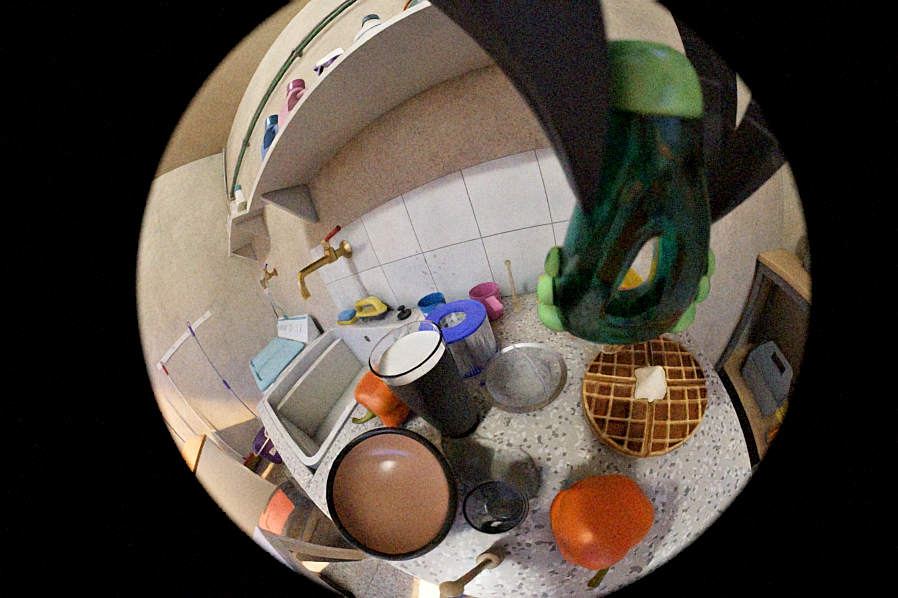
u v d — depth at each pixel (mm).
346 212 450
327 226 490
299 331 737
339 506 63
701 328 336
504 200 351
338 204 443
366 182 396
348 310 602
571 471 109
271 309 1099
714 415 55
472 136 306
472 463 148
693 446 51
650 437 89
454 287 475
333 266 555
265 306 1142
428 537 53
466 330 248
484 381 228
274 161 209
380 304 524
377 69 146
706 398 73
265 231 596
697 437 55
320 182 418
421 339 175
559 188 313
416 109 289
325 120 209
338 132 278
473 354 253
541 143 285
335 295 627
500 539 61
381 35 76
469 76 234
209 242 508
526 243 382
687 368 118
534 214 350
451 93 261
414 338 180
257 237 675
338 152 363
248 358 837
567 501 60
